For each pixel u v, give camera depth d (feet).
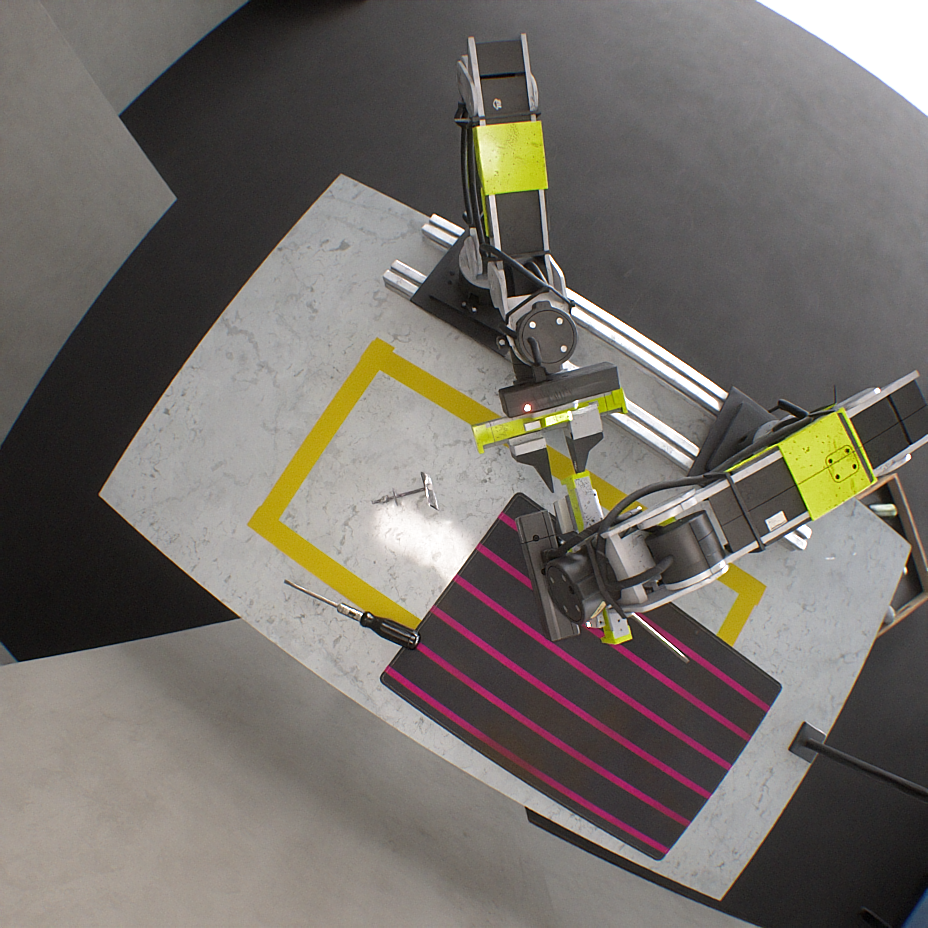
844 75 6.544
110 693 2.291
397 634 2.631
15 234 4.121
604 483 2.869
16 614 5.040
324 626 2.739
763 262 5.789
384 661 2.710
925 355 5.620
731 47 6.527
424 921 2.081
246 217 5.863
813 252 5.838
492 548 2.800
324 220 3.149
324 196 3.182
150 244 5.823
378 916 1.952
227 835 1.916
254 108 6.195
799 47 6.623
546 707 2.658
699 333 5.609
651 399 2.951
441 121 6.109
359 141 6.053
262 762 2.694
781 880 4.538
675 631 2.722
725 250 5.806
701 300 5.681
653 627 2.727
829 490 1.257
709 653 2.699
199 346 3.006
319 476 2.874
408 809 3.200
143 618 5.067
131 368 5.538
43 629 5.020
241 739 2.784
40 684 1.928
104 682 2.336
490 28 6.471
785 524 1.272
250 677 3.691
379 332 3.014
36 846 1.180
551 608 1.642
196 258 5.773
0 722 1.534
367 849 2.465
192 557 2.795
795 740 2.586
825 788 4.726
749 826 2.523
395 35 6.441
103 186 4.791
